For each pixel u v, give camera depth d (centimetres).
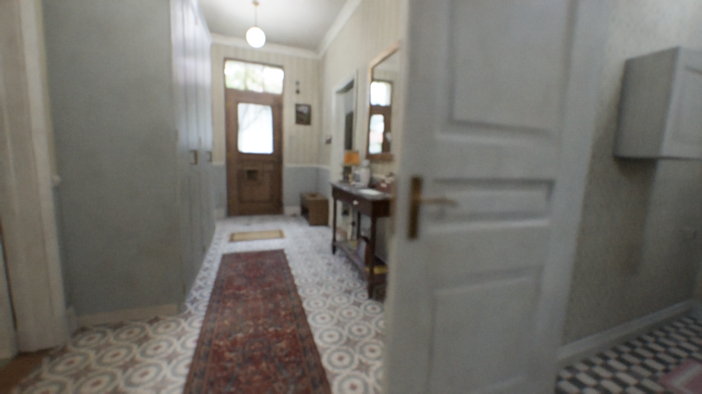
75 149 153.4
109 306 169.7
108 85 154.9
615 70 130.9
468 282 93.6
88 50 149.6
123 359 141.5
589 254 143.9
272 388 127.0
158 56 161.5
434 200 75.5
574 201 109.8
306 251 315.5
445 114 81.3
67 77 147.9
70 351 145.1
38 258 140.1
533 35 87.4
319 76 491.9
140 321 174.1
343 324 179.7
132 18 154.6
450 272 88.7
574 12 91.8
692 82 123.3
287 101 480.5
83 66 149.8
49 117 146.3
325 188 460.7
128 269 170.8
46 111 144.1
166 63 163.5
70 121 151.0
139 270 173.0
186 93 199.5
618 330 165.0
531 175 94.7
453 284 91.5
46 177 141.2
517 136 91.8
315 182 518.8
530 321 107.3
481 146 85.8
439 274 87.3
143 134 164.2
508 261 96.8
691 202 180.6
